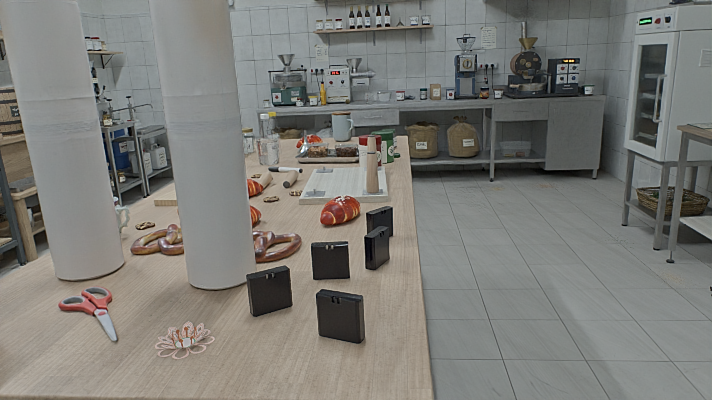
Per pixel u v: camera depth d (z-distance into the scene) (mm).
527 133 5410
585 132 4780
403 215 1239
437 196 4582
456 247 3355
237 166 844
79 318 799
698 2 2809
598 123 4748
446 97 5047
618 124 4872
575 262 3032
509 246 3329
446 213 4082
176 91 781
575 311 2468
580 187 4655
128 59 5568
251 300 771
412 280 878
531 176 5146
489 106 4813
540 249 3254
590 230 3550
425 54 5286
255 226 1208
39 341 736
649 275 2816
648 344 2168
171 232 1104
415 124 5294
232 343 707
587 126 4764
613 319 2380
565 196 4395
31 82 837
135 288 898
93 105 910
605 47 5114
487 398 1878
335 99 5132
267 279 774
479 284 2804
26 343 732
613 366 2030
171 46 762
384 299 814
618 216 3815
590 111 4725
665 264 2946
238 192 852
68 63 854
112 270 964
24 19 811
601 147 5298
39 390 622
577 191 4530
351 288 859
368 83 5089
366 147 1745
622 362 2053
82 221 911
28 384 635
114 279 941
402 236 1095
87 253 926
